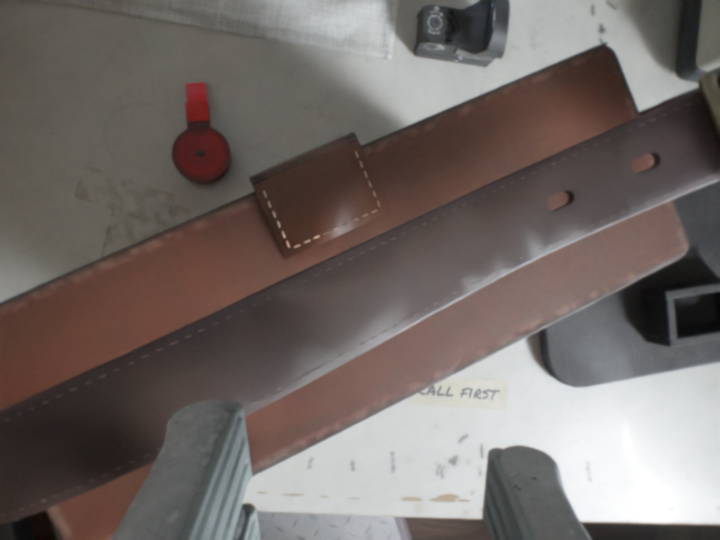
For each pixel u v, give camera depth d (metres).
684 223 0.411
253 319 0.126
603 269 0.183
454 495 0.400
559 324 0.396
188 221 0.160
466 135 0.173
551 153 0.178
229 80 0.365
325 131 0.377
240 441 0.097
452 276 0.146
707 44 0.377
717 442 0.437
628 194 0.152
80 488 0.121
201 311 0.161
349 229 0.166
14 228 0.345
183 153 0.346
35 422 0.118
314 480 0.383
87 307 0.156
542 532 0.086
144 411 0.121
